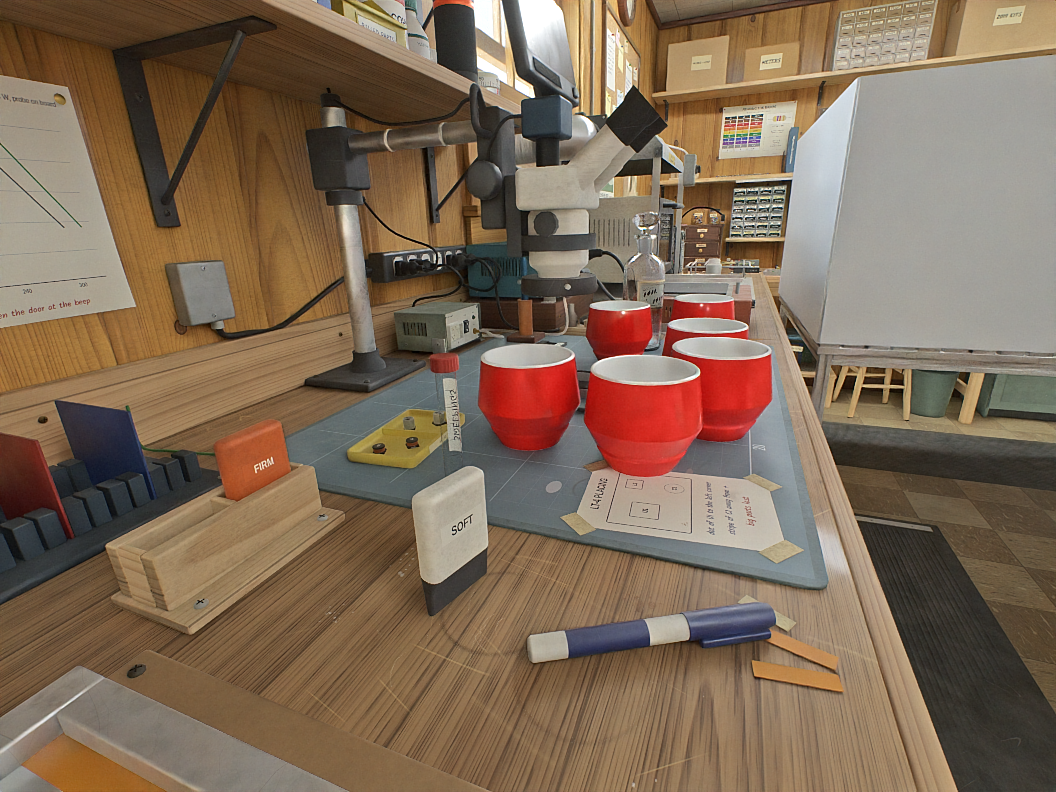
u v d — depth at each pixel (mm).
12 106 449
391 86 675
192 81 592
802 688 246
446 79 672
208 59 549
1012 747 1104
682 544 353
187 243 604
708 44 2944
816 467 462
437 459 496
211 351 622
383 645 280
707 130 3277
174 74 573
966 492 2122
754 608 276
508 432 499
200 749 177
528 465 478
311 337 768
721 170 3318
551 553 354
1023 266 1219
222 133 631
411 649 277
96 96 507
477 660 268
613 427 423
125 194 538
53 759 187
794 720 231
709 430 505
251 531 344
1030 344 1262
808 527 368
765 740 222
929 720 230
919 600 1533
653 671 258
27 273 469
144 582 297
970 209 1220
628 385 409
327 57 555
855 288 1351
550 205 562
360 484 452
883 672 255
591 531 371
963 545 1786
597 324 777
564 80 593
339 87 671
